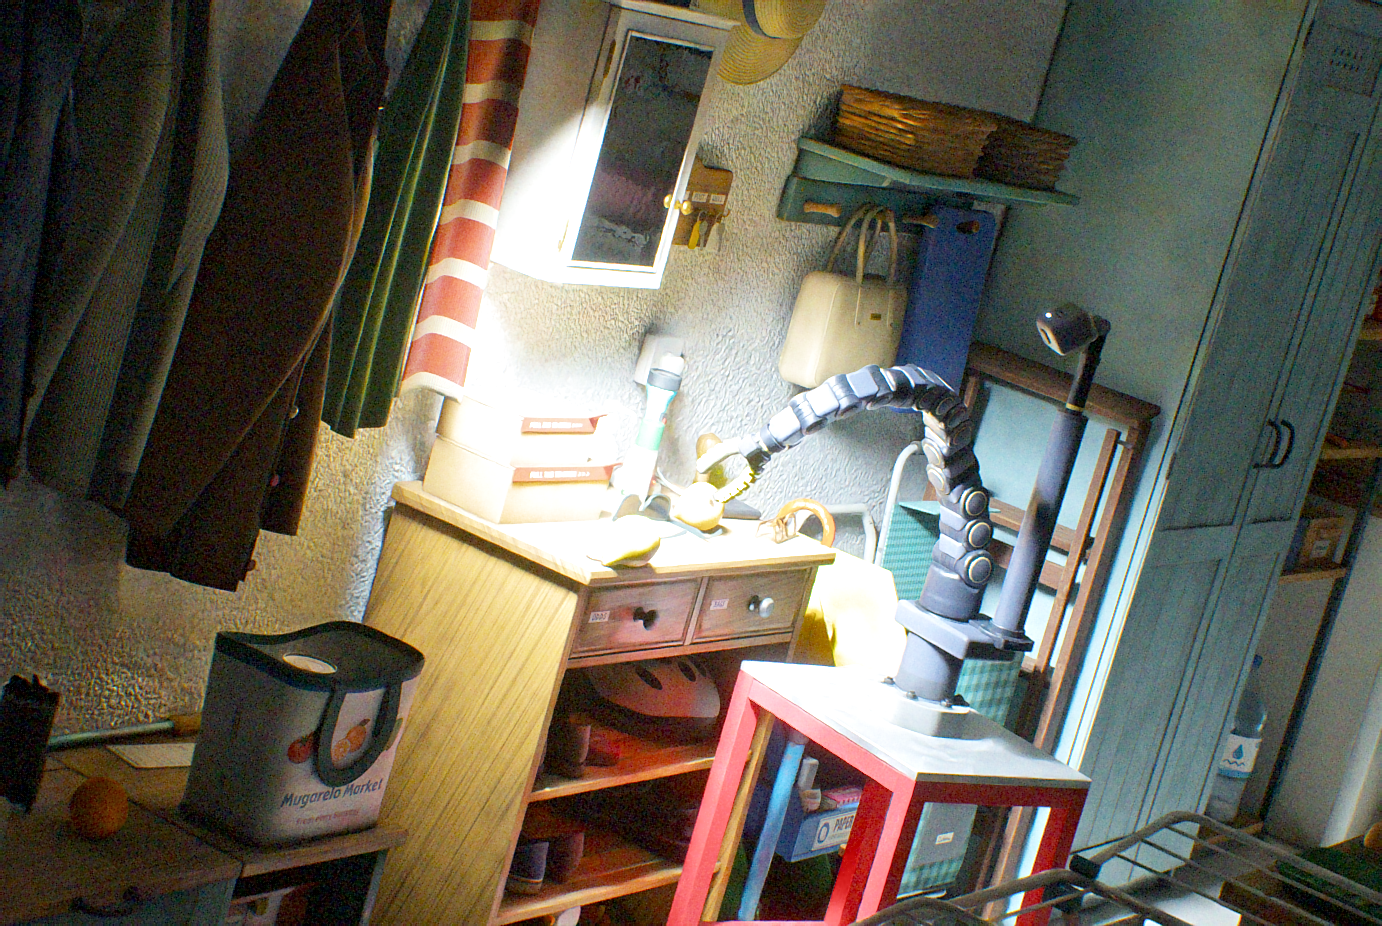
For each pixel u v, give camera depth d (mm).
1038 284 5947
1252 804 7410
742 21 4837
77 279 3689
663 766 4807
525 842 4707
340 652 4192
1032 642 4692
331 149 3934
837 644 5530
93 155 3684
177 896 3824
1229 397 5936
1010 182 5482
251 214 3930
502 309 4674
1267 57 5682
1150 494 5823
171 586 4236
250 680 3928
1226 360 5858
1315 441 6420
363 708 4013
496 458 4485
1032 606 5964
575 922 4835
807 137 5231
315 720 3936
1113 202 5857
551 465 4543
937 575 4711
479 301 4429
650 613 4528
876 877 4541
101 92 3682
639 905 5171
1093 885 3199
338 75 3932
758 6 4803
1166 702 6216
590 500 4658
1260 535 6327
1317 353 6259
